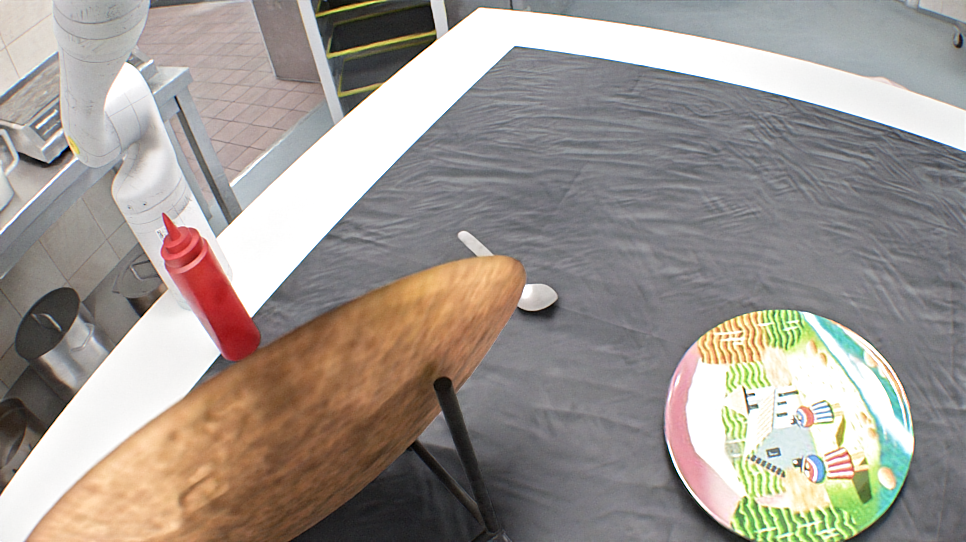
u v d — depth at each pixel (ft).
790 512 1.506
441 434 1.909
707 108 3.016
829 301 2.055
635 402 1.901
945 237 2.178
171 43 12.862
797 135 2.784
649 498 1.663
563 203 2.611
